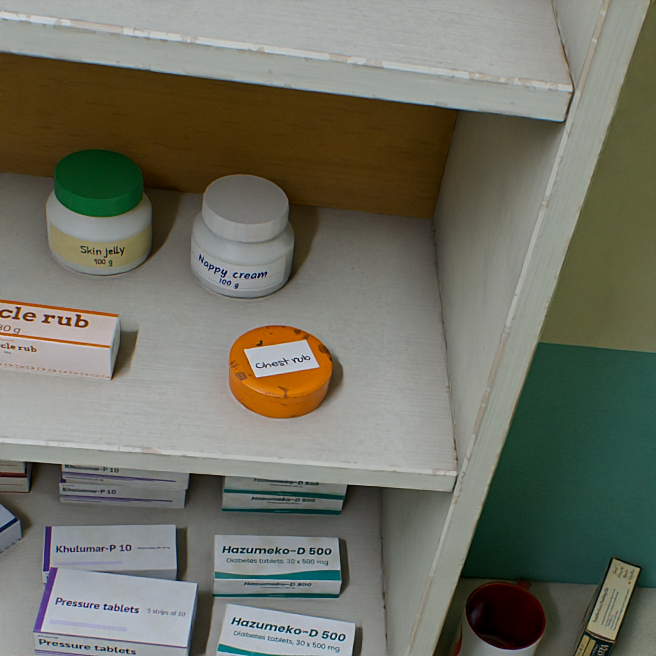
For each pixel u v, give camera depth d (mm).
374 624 1027
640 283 1020
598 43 544
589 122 575
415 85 557
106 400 757
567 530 1272
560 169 594
